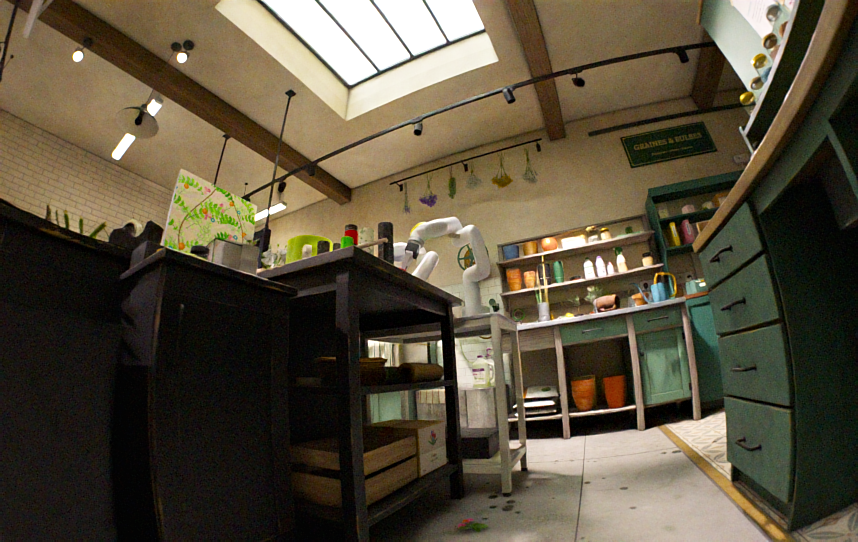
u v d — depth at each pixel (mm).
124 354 624
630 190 2895
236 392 694
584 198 3092
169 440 511
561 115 3002
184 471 520
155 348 540
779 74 648
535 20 2011
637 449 1500
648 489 957
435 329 1548
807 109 314
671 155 2751
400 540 875
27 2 874
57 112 2134
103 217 3049
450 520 1020
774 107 796
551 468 1502
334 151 3409
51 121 2199
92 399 413
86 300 670
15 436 255
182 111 2733
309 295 952
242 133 2959
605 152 3093
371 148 3728
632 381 2142
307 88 2779
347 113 3289
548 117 3036
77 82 1935
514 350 1730
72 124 2374
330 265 928
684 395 1830
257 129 3105
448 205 3764
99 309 703
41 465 282
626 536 681
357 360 849
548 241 2955
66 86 1911
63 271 615
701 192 2493
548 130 3225
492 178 3604
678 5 1800
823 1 327
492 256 3379
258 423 725
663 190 2490
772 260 559
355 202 4419
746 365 701
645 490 957
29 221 506
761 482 527
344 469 745
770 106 798
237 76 2496
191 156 3420
